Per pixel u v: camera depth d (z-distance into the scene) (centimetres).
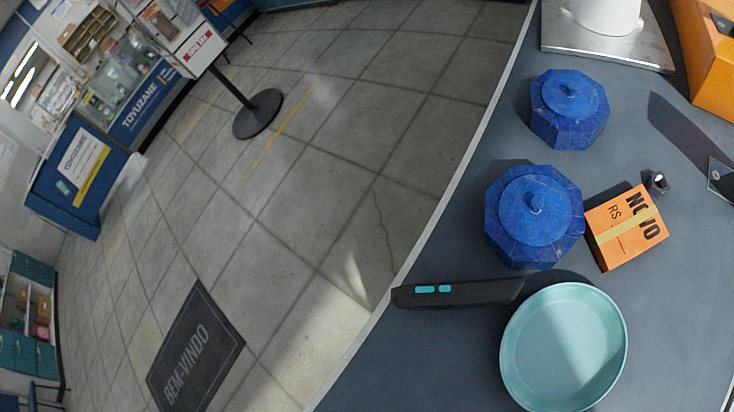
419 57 139.6
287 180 133.5
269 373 88.8
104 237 210.1
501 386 23.7
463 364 26.8
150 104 234.7
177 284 131.7
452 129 110.1
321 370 83.2
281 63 198.5
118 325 139.3
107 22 274.2
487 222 29.5
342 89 151.0
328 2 218.7
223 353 99.5
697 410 9.6
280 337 95.0
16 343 114.6
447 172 102.0
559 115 31.2
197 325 112.1
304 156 136.7
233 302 111.3
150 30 98.7
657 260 21.5
